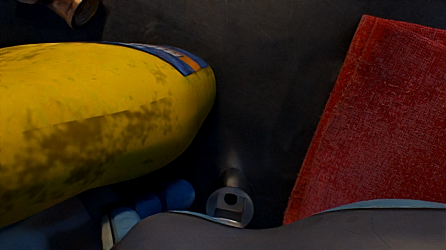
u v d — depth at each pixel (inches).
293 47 8.74
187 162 9.65
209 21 8.74
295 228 2.42
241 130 9.33
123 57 4.59
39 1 7.36
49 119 3.18
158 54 5.22
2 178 2.81
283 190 9.65
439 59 7.73
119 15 8.86
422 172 8.46
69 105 3.40
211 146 9.50
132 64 4.50
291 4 8.51
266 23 8.65
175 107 4.69
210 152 9.54
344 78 8.55
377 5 8.38
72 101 3.45
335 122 8.23
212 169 9.65
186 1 8.66
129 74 4.30
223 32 8.77
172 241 2.82
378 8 8.39
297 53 8.77
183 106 4.87
